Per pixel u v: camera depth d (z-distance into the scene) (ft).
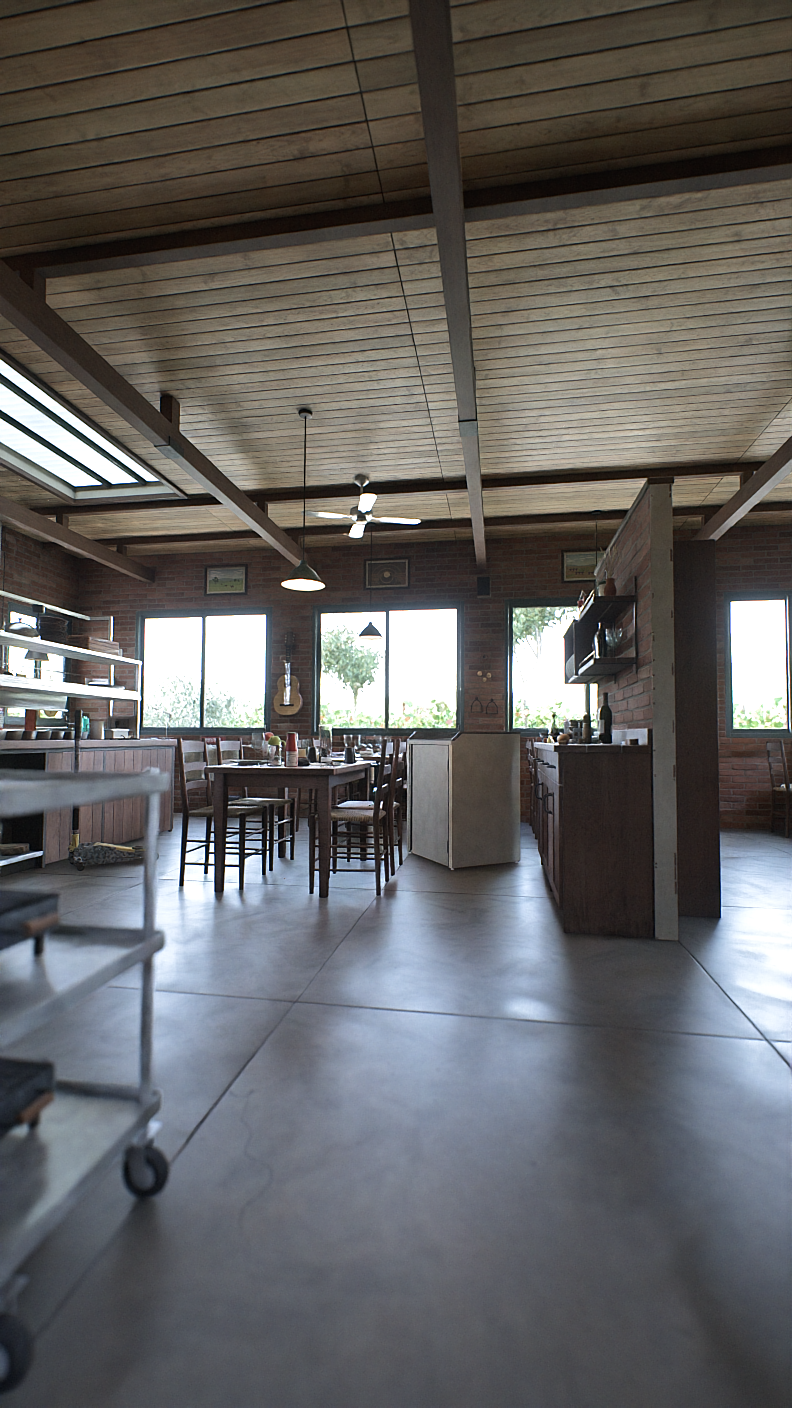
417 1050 5.821
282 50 6.480
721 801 20.589
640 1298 3.253
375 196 8.221
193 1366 2.889
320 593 23.264
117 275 9.652
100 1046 5.861
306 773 11.307
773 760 19.298
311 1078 5.335
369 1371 2.869
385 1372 2.865
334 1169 4.211
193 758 23.540
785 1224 3.754
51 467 17.684
